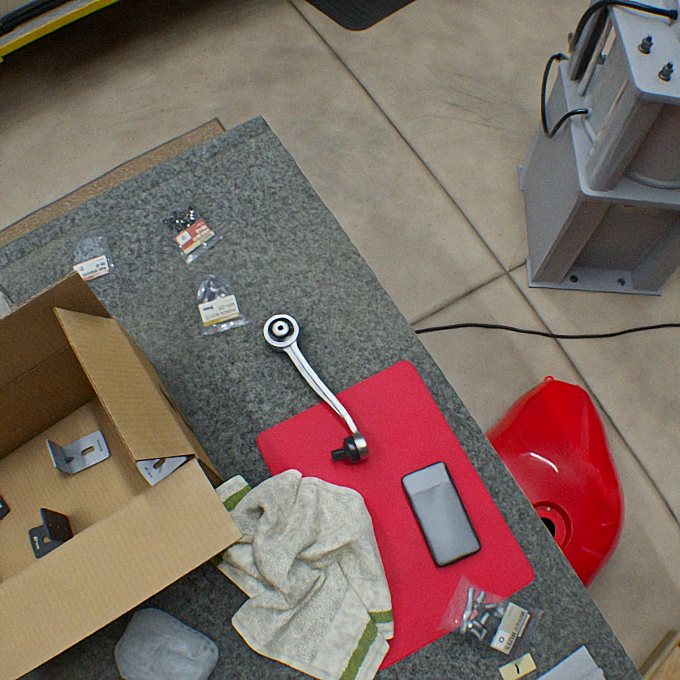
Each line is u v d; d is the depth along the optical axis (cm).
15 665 61.9
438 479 87.1
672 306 186.1
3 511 86.0
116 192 107.2
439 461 88.1
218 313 97.5
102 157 208.3
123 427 65.2
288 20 232.2
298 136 210.2
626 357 179.9
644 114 118.3
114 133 212.2
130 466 89.2
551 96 169.0
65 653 79.4
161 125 213.0
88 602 65.2
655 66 113.0
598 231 171.1
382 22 231.4
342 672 78.4
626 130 123.5
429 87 218.4
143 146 209.7
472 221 197.3
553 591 82.5
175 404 88.1
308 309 98.7
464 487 88.1
